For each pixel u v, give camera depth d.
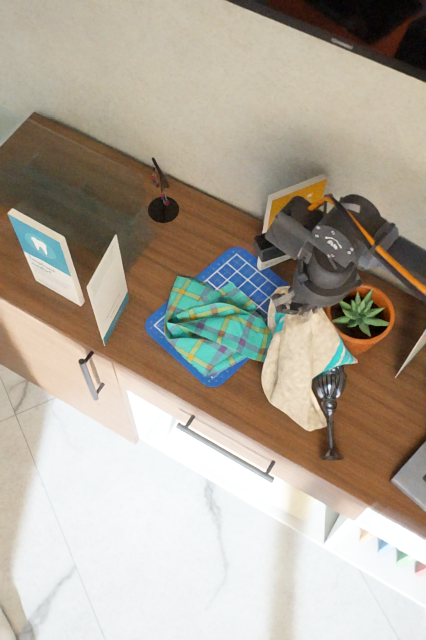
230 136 1.218
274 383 1.166
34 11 1.231
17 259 1.311
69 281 1.195
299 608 1.707
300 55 0.990
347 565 1.751
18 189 1.383
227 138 1.227
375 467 1.136
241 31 1.013
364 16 0.807
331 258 0.842
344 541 1.644
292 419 1.172
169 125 1.287
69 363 1.466
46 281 1.262
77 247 1.323
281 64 1.023
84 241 1.329
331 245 0.807
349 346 1.171
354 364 1.216
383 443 1.153
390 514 1.102
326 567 1.749
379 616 1.699
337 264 0.851
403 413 1.176
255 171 1.259
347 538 1.647
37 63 1.354
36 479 1.847
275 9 0.867
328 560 1.756
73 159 1.416
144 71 1.202
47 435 1.900
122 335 1.241
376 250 0.776
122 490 1.834
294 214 0.848
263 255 0.972
